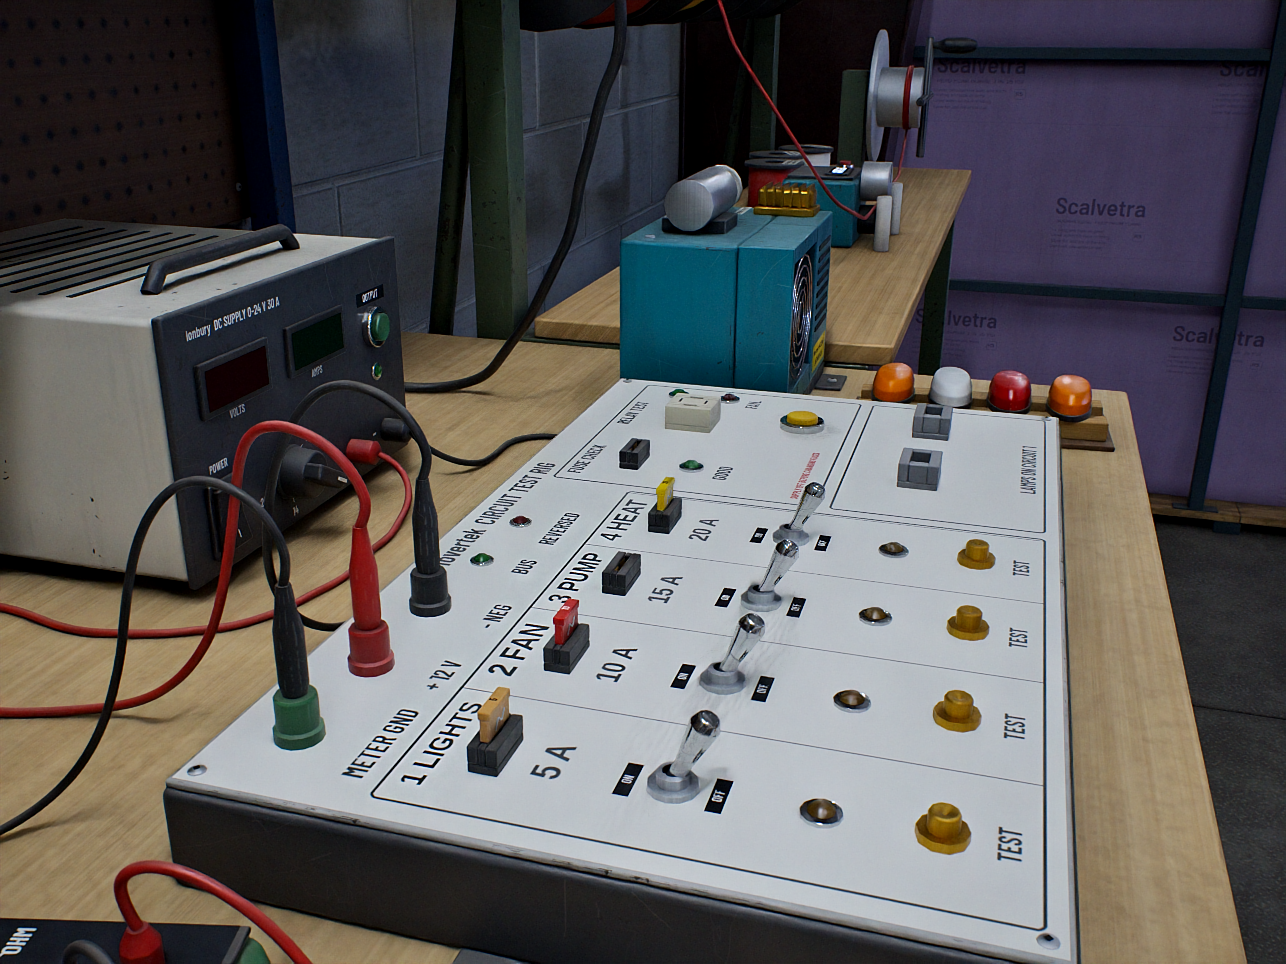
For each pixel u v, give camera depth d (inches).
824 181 59.07
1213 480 120.66
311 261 29.37
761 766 17.55
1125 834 19.03
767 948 15.07
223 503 25.94
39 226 33.56
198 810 17.13
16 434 25.84
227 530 20.05
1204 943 16.86
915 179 83.03
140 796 19.85
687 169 106.60
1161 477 122.01
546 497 27.03
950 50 75.06
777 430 31.32
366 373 31.59
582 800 16.79
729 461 29.19
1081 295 115.13
